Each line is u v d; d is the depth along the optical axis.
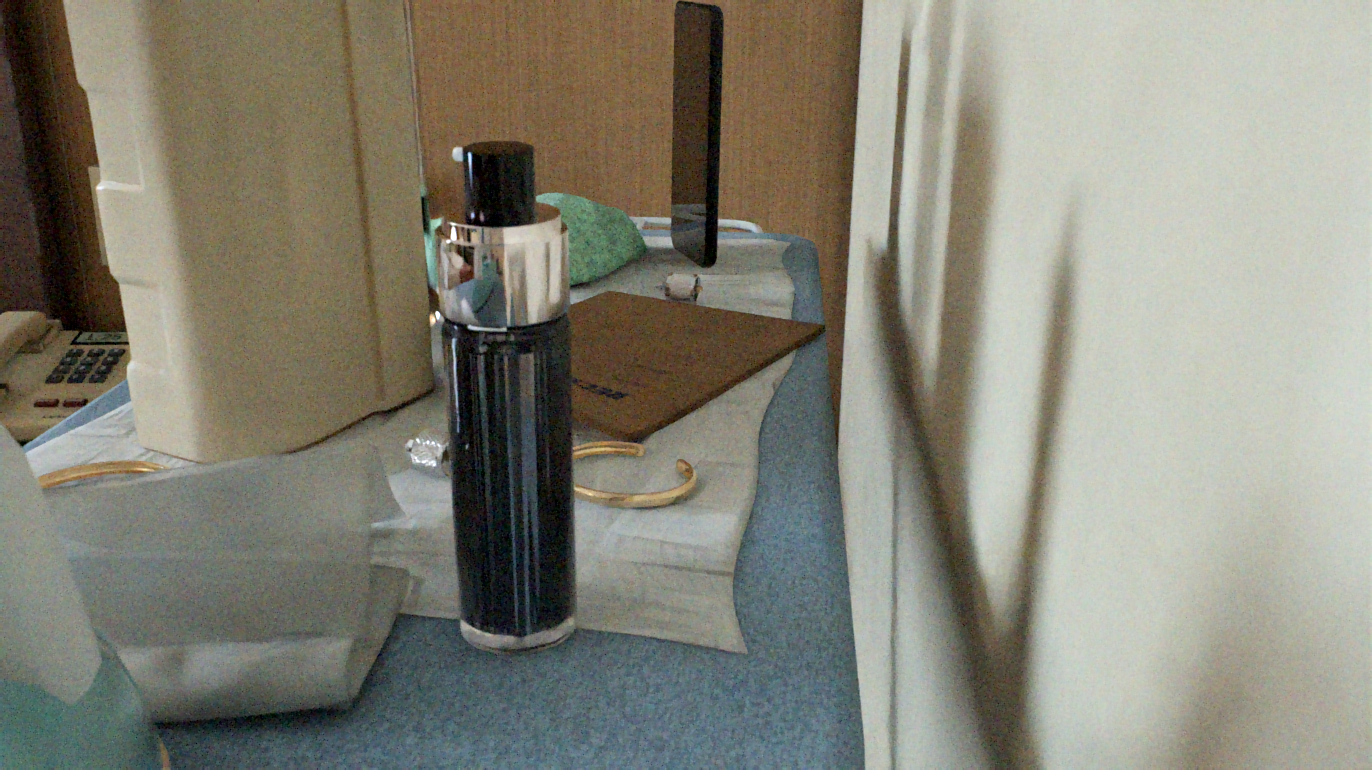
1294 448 0.200
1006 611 0.430
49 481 0.518
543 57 1.409
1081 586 0.330
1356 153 0.183
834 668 0.398
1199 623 0.240
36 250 1.478
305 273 0.539
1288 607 0.200
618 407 0.598
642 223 1.114
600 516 0.498
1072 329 0.350
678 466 0.539
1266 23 0.218
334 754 0.352
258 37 0.499
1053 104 0.386
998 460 0.455
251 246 0.516
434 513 0.498
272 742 0.357
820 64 1.390
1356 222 0.182
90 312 1.548
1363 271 0.179
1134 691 0.280
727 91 1.406
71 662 0.265
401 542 0.474
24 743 0.240
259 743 0.357
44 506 0.254
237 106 0.498
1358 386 0.179
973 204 0.536
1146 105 0.288
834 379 1.507
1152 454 0.273
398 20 0.565
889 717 0.808
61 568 0.260
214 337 0.520
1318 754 0.188
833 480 0.542
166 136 0.493
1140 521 0.280
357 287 0.571
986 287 0.495
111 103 0.502
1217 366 0.235
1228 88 0.236
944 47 0.655
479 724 0.366
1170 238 0.266
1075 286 0.348
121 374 1.331
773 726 0.367
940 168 0.651
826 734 0.364
